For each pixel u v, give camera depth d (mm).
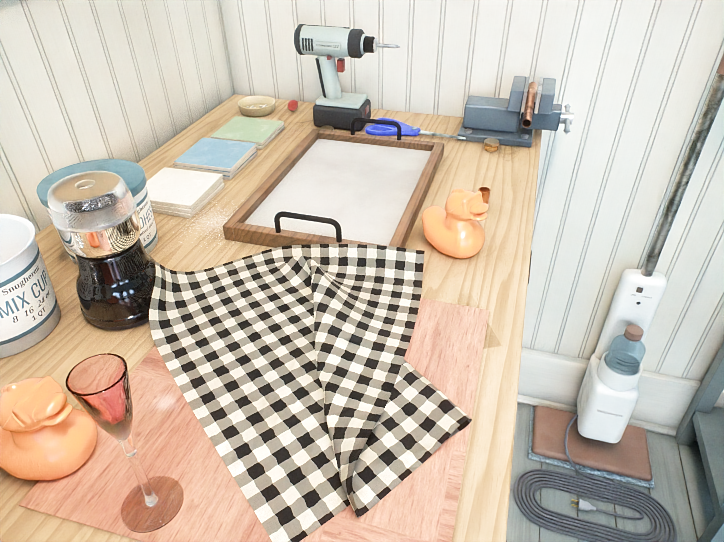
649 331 1412
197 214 855
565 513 1371
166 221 839
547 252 1360
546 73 1121
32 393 453
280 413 542
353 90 1255
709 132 1104
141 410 549
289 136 1093
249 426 531
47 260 760
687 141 1124
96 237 574
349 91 1259
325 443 514
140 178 728
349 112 1087
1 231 640
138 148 1036
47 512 466
